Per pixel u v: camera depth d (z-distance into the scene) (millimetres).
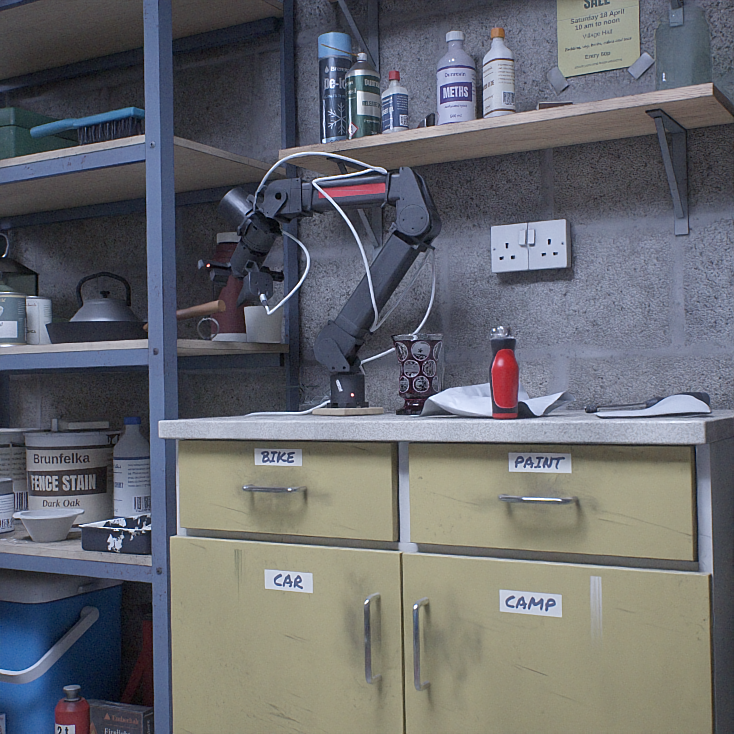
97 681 2287
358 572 1590
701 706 1337
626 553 1388
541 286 1956
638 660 1377
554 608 1435
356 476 1595
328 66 2070
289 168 2184
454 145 1911
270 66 2267
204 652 1737
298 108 2230
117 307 2279
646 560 1393
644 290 1860
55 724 2059
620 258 1882
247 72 2297
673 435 1337
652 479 1372
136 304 2453
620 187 1882
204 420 1725
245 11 2182
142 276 2444
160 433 1760
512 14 1988
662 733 1361
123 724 2121
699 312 1811
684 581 1348
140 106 2452
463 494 1506
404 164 2067
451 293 2047
